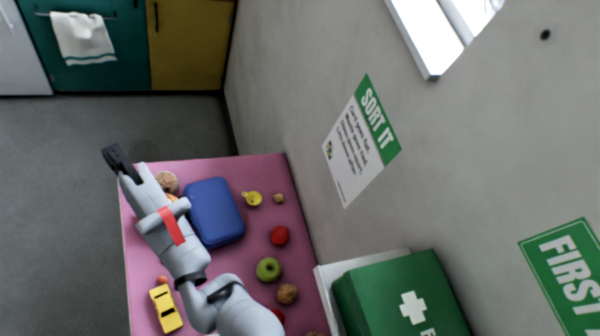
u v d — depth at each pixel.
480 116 0.550
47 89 1.850
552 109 0.453
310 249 1.189
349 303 0.587
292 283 1.117
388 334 0.545
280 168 1.297
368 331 0.543
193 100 2.210
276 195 1.210
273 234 1.113
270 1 1.304
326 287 0.643
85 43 1.581
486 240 0.565
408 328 0.560
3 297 1.473
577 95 0.425
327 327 1.089
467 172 0.584
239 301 0.524
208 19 1.728
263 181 1.250
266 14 1.358
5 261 1.532
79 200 1.737
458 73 0.578
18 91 1.812
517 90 0.492
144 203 0.594
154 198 0.601
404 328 0.558
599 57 0.401
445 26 0.691
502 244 0.540
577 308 0.450
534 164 0.481
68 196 1.730
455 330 0.584
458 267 0.625
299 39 1.114
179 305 0.989
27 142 1.785
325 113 1.012
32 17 1.490
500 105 0.517
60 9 1.491
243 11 1.626
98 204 1.756
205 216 1.050
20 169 1.718
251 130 1.725
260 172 1.263
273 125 1.426
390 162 0.766
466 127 0.576
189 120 2.136
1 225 1.588
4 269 1.518
